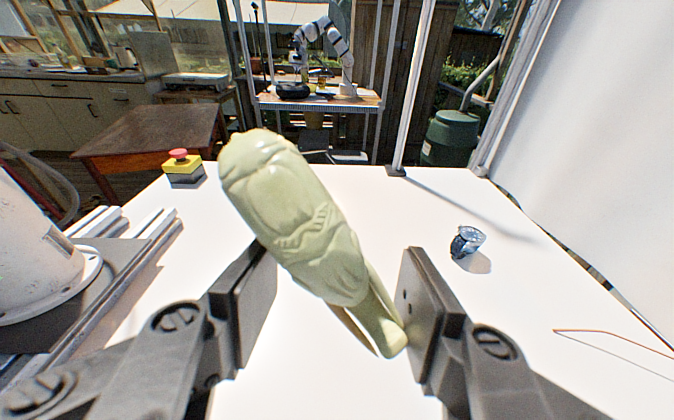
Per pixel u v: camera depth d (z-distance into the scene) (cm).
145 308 34.4
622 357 31.7
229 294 6.0
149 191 59.0
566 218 48.9
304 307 35.6
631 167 38.8
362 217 54.1
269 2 587.3
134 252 36.9
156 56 228.7
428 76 231.1
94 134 243.4
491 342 5.6
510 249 47.7
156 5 544.5
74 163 252.3
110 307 33.9
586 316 36.4
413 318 7.8
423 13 49.7
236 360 6.8
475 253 46.4
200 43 647.8
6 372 24.1
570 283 41.4
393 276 41.0
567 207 48.6
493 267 43.6
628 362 31.2
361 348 31.2
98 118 233.9
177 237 46.4
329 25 166.6
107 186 119.9
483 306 37.0
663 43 34.7
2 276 25.8
